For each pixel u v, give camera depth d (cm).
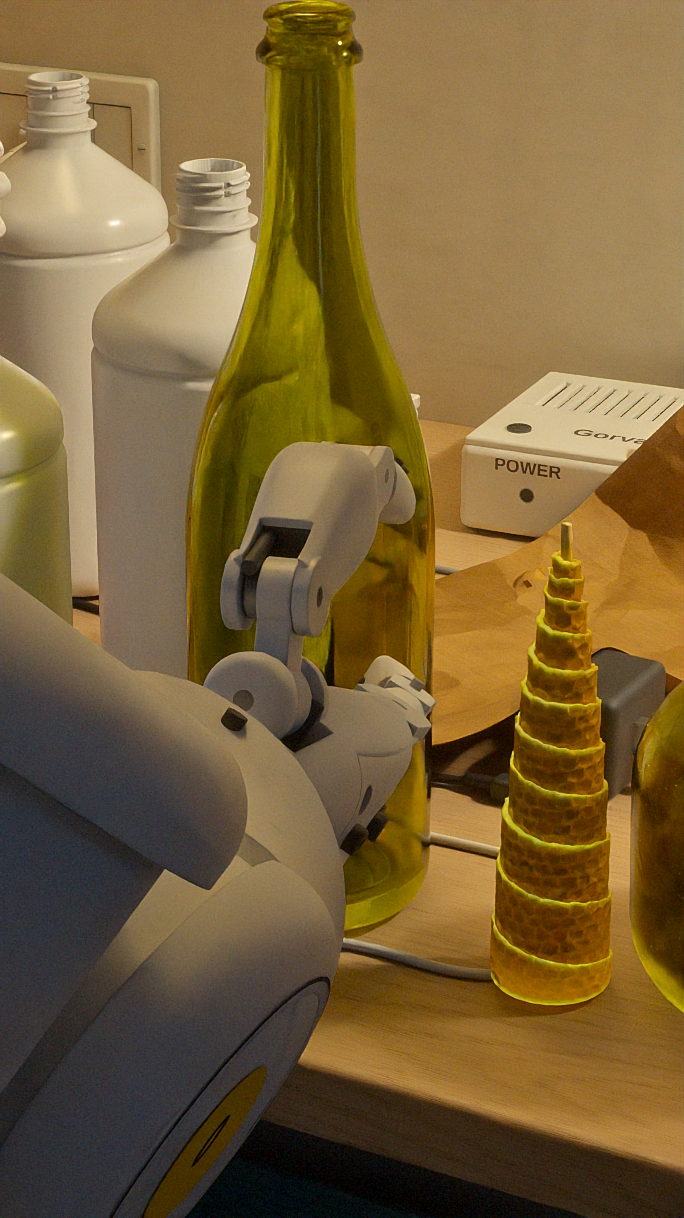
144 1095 34.0
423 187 137.1
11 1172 34.0
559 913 83.2
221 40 139.8
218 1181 158.1
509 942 84.3
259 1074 37.5
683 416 119.4
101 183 111.5
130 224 111.2
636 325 134.1
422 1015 84.3
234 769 31.2
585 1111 79.2
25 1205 34.0
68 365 112.0
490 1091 80.2
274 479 50.2
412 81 135.4
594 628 113.5
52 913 29.7
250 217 97.5
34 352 111.8
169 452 96.1
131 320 95.7
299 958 36.2
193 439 95.7
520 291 136.5
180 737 29.6
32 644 28.2
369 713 52.0
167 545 97.5
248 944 35.3
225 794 30.4
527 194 134.5
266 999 35.4
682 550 119.5
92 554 115.4
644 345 134.2
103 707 28.6
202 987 34.6
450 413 140.9
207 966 34.7
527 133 133.3
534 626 113.8
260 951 35.4
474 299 137.9
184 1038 34.3
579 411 127.2
